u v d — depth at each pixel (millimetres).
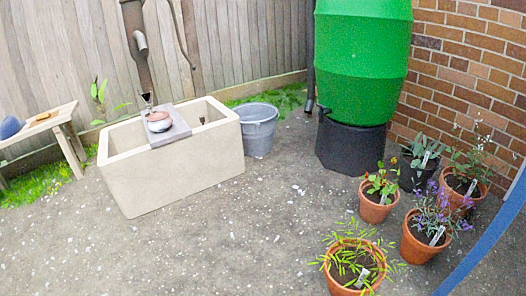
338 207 1068
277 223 1013
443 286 526
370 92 980
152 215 1064
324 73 1065
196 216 1062
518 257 624
